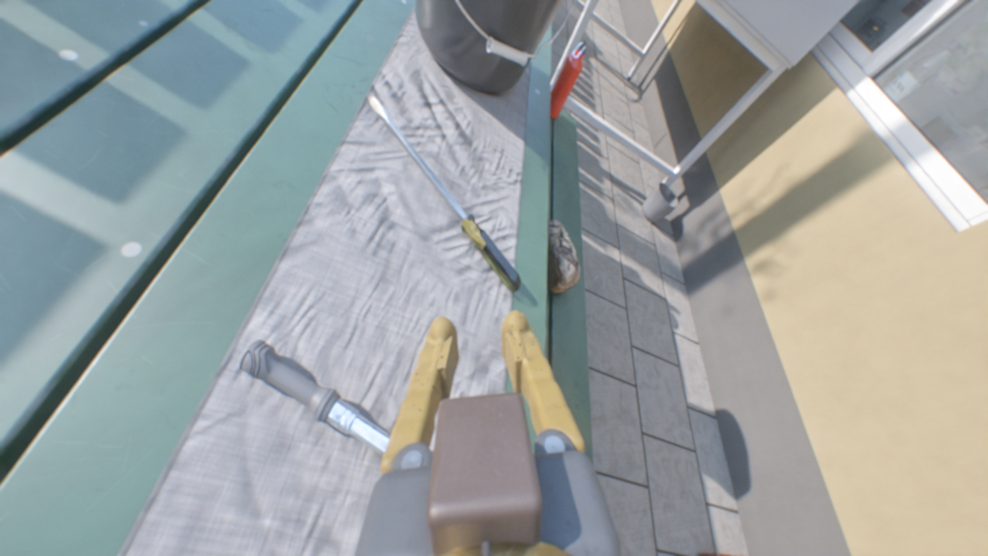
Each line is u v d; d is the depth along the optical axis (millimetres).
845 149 1340
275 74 398
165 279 264
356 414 266
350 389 289
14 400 204
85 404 216
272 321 284
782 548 1217
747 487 1378
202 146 322
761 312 1500
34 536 186
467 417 95
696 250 1950
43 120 279
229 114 349
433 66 549
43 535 188
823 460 1168
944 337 975
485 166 499
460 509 73
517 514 73
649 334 1626
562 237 811
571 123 1292
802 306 1350
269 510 233
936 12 1214
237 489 230
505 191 495
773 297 1467
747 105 1705
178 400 237
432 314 355
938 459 931
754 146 1749
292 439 256
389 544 87
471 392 337
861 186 1259
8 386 205
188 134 321
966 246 977
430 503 74
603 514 92
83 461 206
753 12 1412
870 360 1116
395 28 548
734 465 1449
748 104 1700
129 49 334
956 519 879
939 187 1097
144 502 210
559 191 1059
